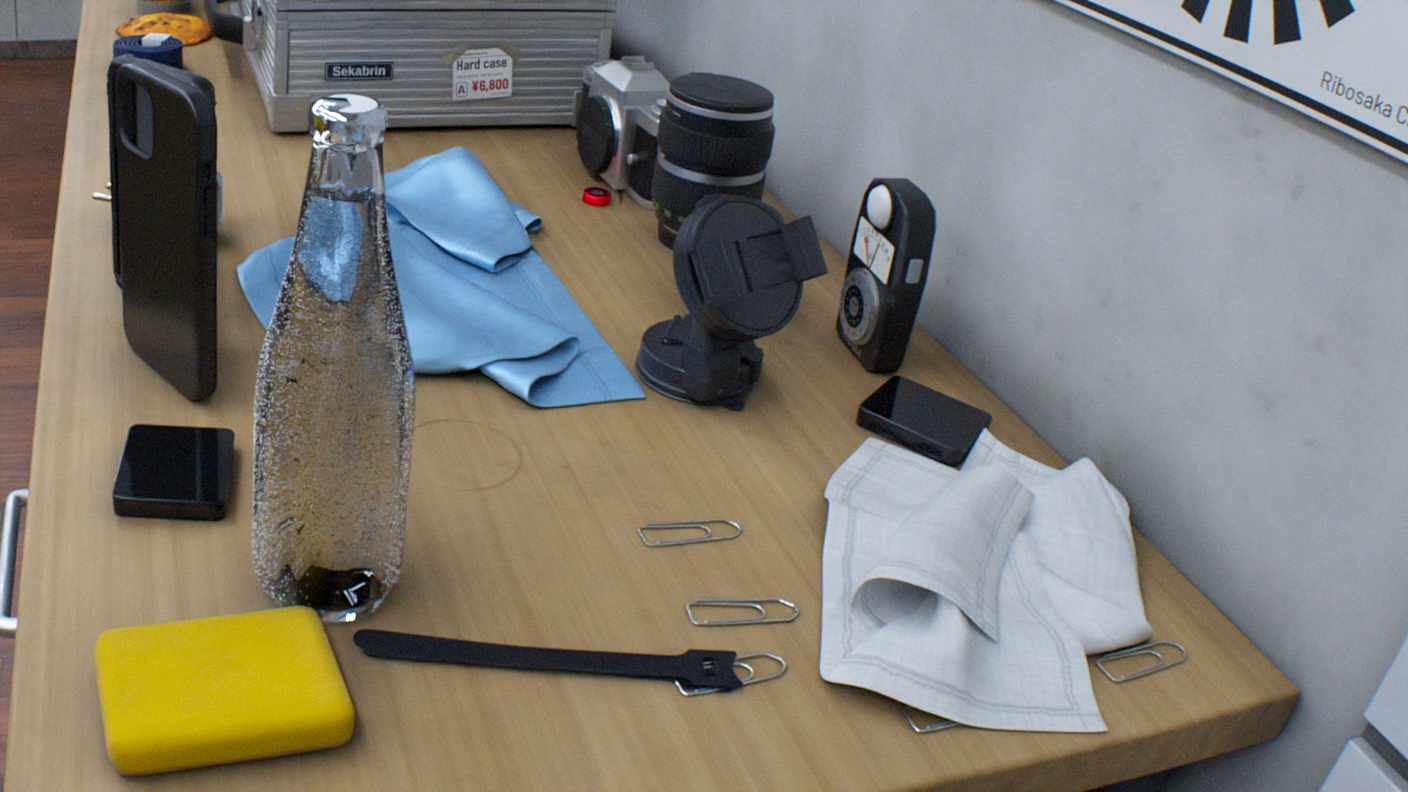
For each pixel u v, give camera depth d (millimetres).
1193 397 531
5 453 1997
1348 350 440
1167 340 550
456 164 891
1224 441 511
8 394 2160
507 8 1018
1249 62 486
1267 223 486
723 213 651
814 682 476
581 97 1020
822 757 438
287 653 462
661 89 921
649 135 903
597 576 539
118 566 539
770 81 960
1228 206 509
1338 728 431
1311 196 460
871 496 590
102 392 669
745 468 615
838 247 866
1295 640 460
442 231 830
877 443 633
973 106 705
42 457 612
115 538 557
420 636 502
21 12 3859
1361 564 428
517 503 588
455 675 483
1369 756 394
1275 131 479
